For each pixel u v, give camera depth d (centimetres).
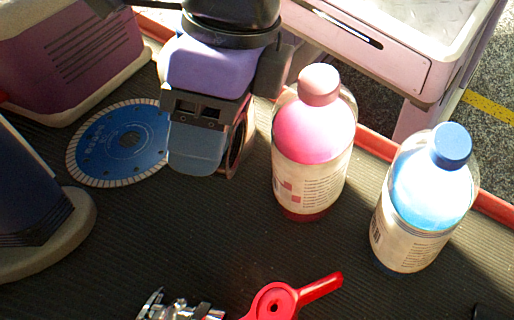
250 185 56.9
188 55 32.1
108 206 52.2
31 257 46.3
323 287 47.4
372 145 62.9
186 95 33.1
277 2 36.9
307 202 50.7
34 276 48.0
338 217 56.7
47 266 48.0
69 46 51.3
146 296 47.8
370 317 50.4
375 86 171.4
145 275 48.8
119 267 48.9
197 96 33.2
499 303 54.2
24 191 41.3
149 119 59.5
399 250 46.9
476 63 148.6
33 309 46.7
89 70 55.4
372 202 58.8
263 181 57.6
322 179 47.4
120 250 49.8
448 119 152.9
